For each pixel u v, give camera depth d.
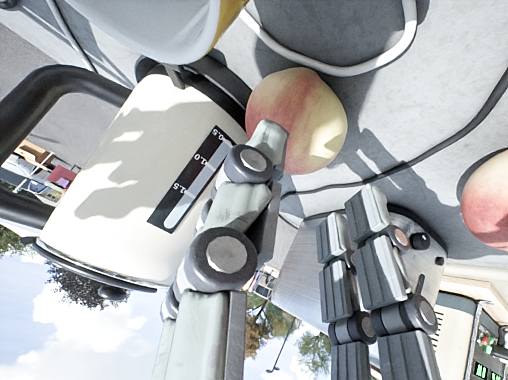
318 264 0.329
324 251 0.126
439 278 0.305
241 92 0.209
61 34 0.260
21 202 0.181
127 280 0.183
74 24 0.236
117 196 0.177
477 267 0.374
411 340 0.074
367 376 0.085
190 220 0.210
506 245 0.153
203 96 0.203
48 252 0.169
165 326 0.063
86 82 0.205
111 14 0.081
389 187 0.265
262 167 0.066
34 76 0.186
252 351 34.457
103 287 0.213
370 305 0.087
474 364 0.422
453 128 0.169
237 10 0.068
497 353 0.483
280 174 0.075
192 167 0.199
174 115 0.193
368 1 0.124
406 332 0.077
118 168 0.180
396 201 0.284
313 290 0.308
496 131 0.158
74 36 0.254
